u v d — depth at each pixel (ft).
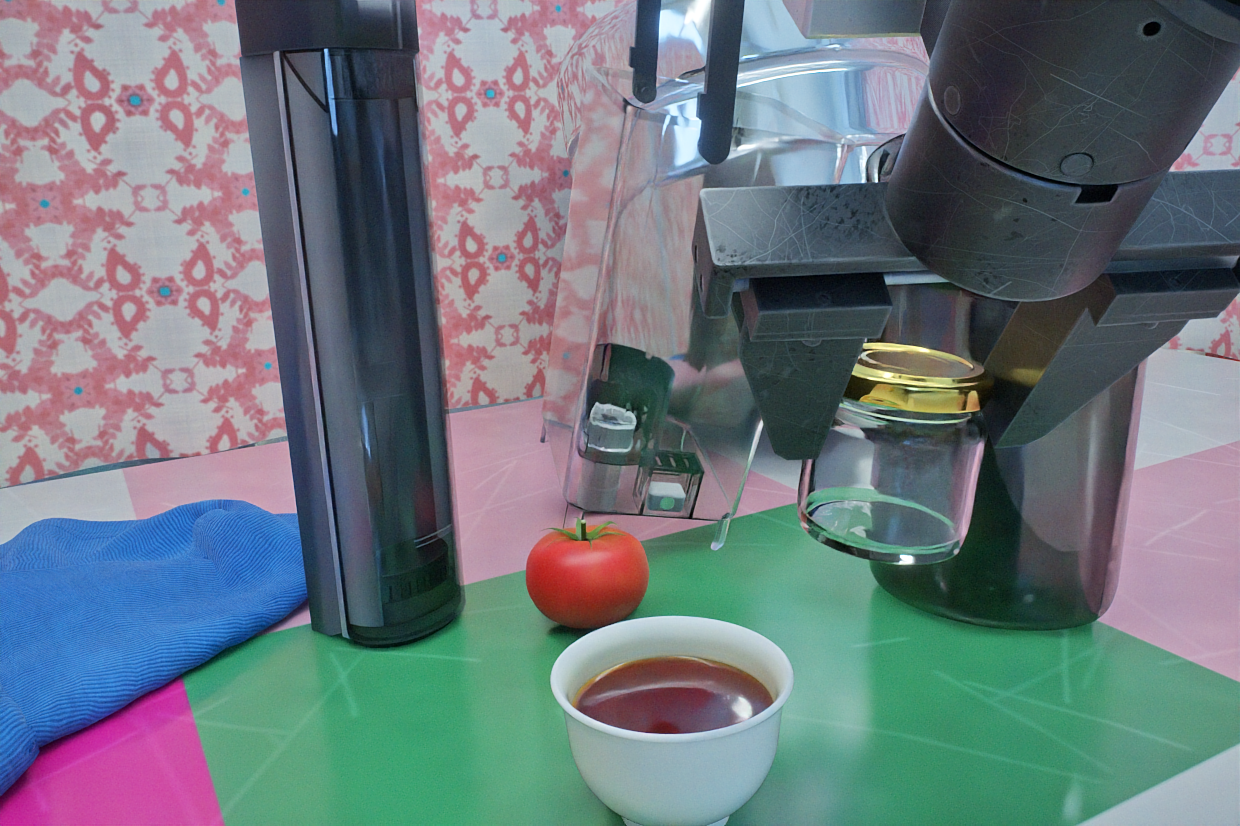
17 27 2.271
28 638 1.517
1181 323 0.945
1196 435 2.442
